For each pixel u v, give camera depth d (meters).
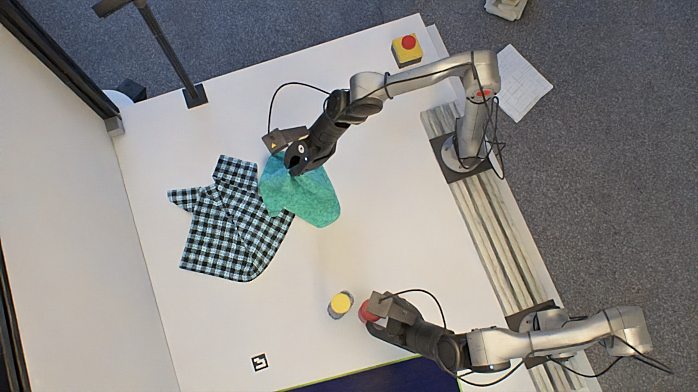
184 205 1.447
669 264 2.251
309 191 1.460
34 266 0.848
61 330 0.863
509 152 2.373
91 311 0.995
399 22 1.604
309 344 1.368
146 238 1.434
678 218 2.302
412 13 2.546
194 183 1.474
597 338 0.855
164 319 1.381
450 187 1.465
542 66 2.480
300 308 1.391
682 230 2.289
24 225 0.861
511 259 1.396
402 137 1.512
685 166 2.362
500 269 1.420
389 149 1.503
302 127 1.204
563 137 2.392
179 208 1.456
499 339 0.913
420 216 1.454
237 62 2.475
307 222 1.448
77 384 0.854
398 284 1.408
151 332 1.278
